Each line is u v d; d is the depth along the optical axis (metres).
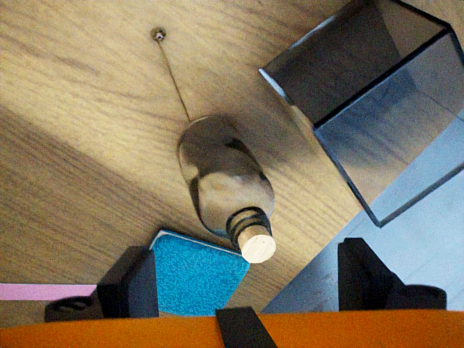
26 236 0.324
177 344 0.079
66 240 0.333
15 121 0.288
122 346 0.080
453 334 0.080
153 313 0.162
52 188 0.313
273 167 0.347
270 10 0.295
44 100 0.286
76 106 0.293
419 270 0.362
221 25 0.292
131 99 0.299
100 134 0.304
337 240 0.430
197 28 0.289
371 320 0.088
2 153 0.295
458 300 0.331
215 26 0.291
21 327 0.094
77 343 0.082
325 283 0.417
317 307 0.411
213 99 0.312
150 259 0.161
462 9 0.326
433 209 0.378
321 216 0.377
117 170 0.318
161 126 0.312
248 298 0.398
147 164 0.322
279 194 0.358
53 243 0.331
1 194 0.306
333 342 0.077
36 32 0.269
